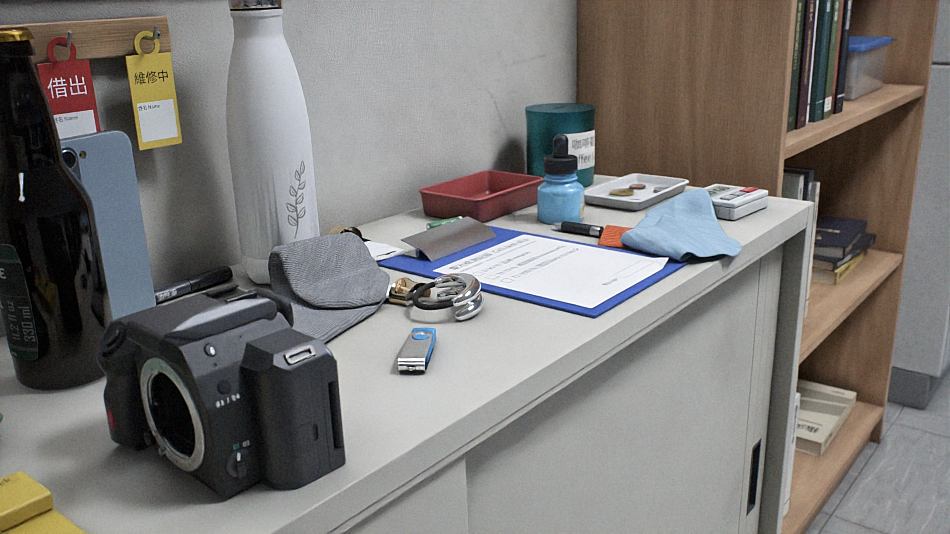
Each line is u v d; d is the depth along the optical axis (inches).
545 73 45.38
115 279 25.12
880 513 64.03
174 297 28.36
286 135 27.58
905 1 63.37
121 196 24.93
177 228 29.78
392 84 36.70
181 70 28.82
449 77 39.48
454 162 40.83
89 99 25.52
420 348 22.78
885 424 76.77
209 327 16.69
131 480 17.72
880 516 63.67
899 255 67.89
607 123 47.26
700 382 33.58
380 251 32.53
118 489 17.41
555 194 35.15
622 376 28.14
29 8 24.65
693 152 44.46
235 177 28.23
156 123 27.37
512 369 22.32
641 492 31.02
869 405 72.93
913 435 74.74
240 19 26.83
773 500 42.39
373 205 37.10
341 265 28.01
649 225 32.49
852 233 64.81
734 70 41.93
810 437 65.89
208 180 30.41
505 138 43.64
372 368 22.66
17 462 18.54
